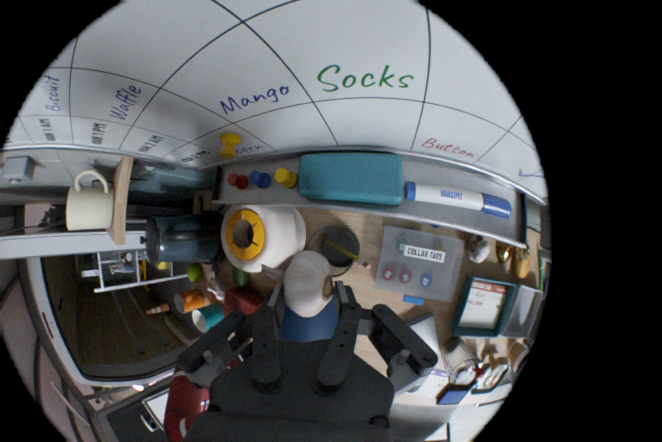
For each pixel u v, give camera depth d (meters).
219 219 0.520
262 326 0.093
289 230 0.309
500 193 0.057
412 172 0.122
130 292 3.276
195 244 0.447
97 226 0.211
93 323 1.716
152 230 0.371
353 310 0.098
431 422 0.496
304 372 0.063
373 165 0.122
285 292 0.136
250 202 0.216
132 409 0.824
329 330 0.261
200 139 0.160
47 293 0.578
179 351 2.023
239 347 0.107
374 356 0.302
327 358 0.060
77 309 1.740
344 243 0.344
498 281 0.117
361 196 0.132
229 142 0.152
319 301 0.130
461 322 0.181
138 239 0.529
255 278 0.479
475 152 0.056
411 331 0.064
